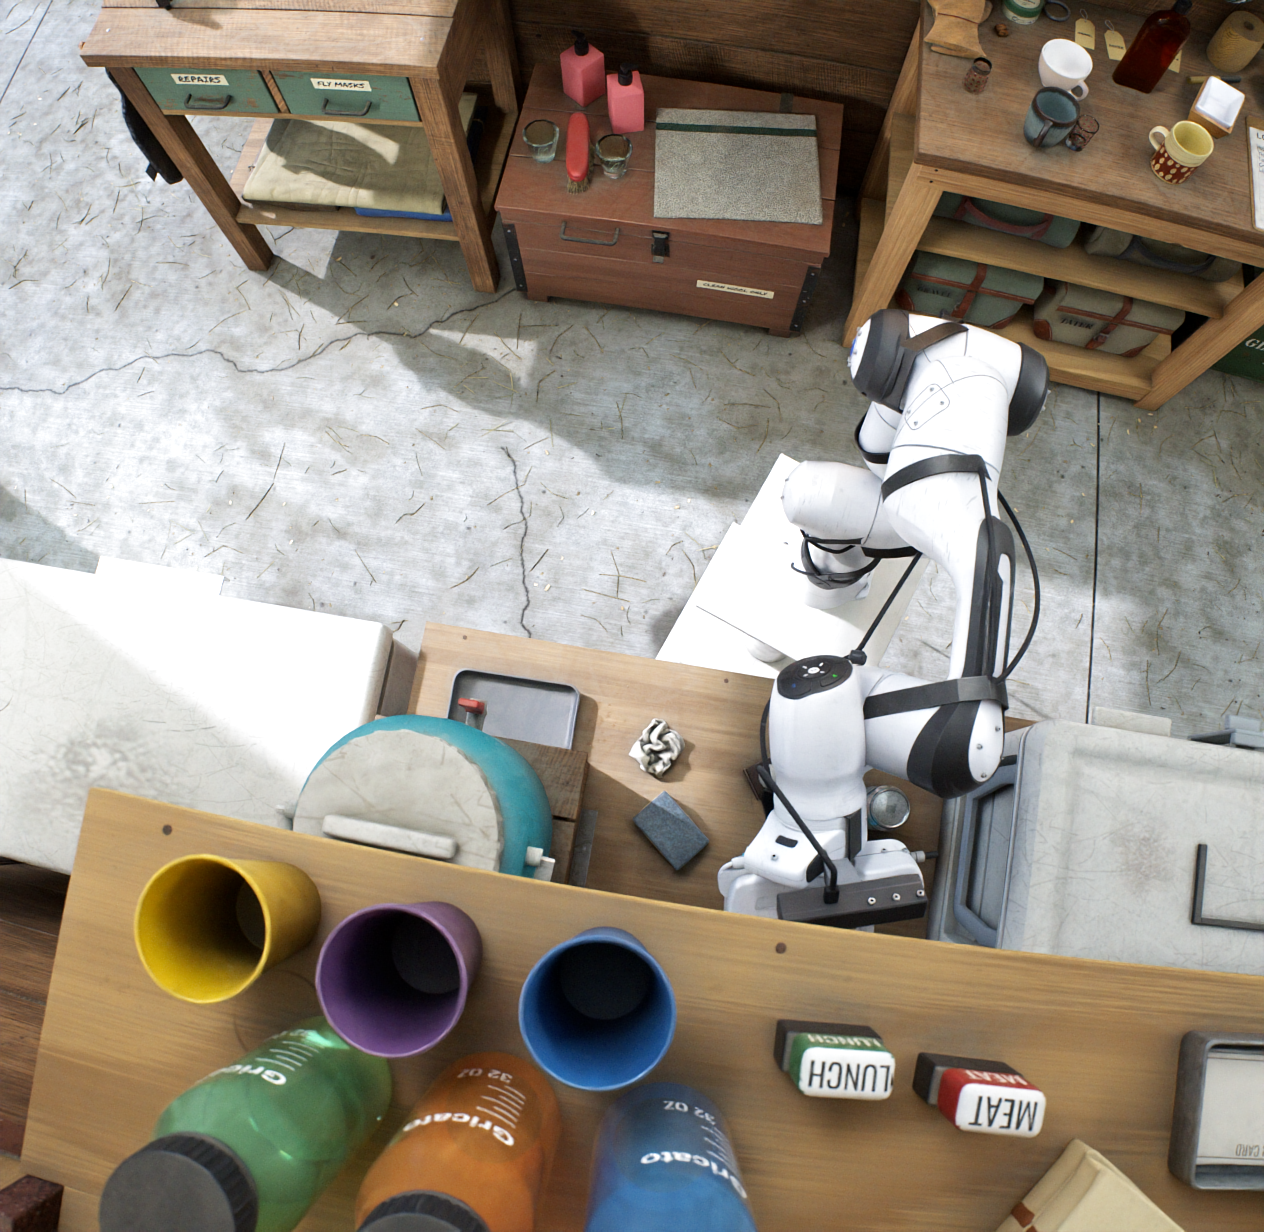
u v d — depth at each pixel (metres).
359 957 0.474
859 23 1.814
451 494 2.232
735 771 1.302
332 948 0.433
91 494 2.240
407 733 0.766
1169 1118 0.503
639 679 1.329
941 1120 0.506
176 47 1.522
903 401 0.871
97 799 0.547
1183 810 0.934
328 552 2.203
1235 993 0.519
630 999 0.519
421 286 2.355
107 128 2.496
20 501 2.239
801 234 1.902
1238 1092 0.496
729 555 1.537
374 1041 0.427
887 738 0.756
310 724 1.266
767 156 1.934
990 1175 0.499
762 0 1.802
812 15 1.818
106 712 1.270
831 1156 0.503
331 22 1.526
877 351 0.853
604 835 1.284
